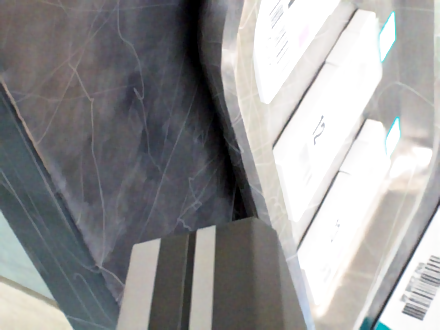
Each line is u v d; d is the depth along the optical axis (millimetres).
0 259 363
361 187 362
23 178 194
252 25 197
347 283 373
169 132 224
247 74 202
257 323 74
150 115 214
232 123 212
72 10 175
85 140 193
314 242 326
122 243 221
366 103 346
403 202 392
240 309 77
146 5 198
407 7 327
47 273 236
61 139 185
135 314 81
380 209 390
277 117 272
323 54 290
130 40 196
